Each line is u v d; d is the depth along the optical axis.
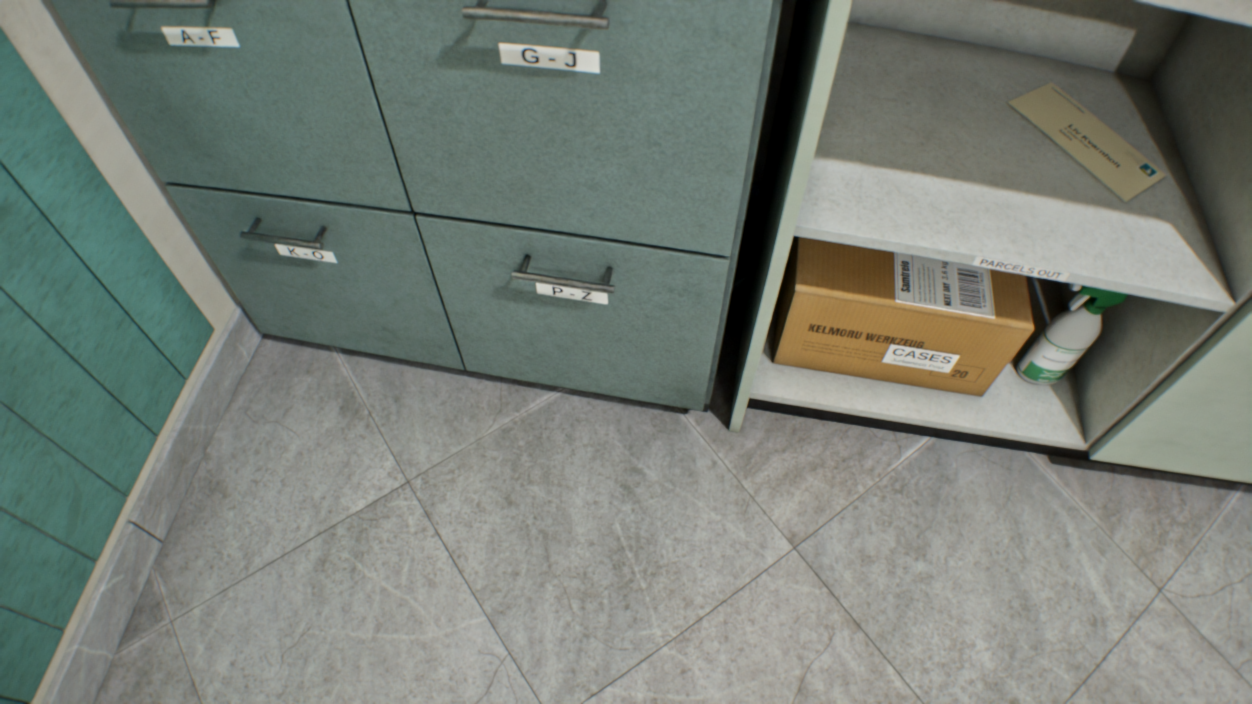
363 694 1.026
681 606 1.100
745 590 1.112
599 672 1.047
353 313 1.187
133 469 1.069
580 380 1.216
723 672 1.044
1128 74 1.039
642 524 1.174
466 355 1.224
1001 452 1.229
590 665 1.052
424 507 1.192
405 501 1.198
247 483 1.213
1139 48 0.999
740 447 1.247
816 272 1.062
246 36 0.744
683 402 1.208
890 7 1.058
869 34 1.075
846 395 1.176
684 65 0.682
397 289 1.101
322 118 0.830
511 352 1.186
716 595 1.108
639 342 1.088
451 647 1.067
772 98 1.281
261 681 1.031
